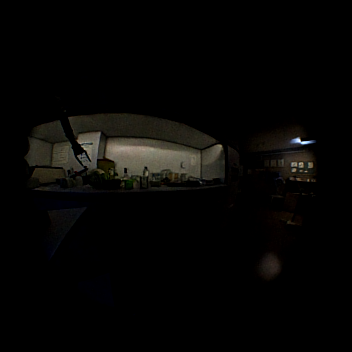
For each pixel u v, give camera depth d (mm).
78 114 186
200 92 569
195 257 577
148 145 931
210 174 1104
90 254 264
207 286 230
